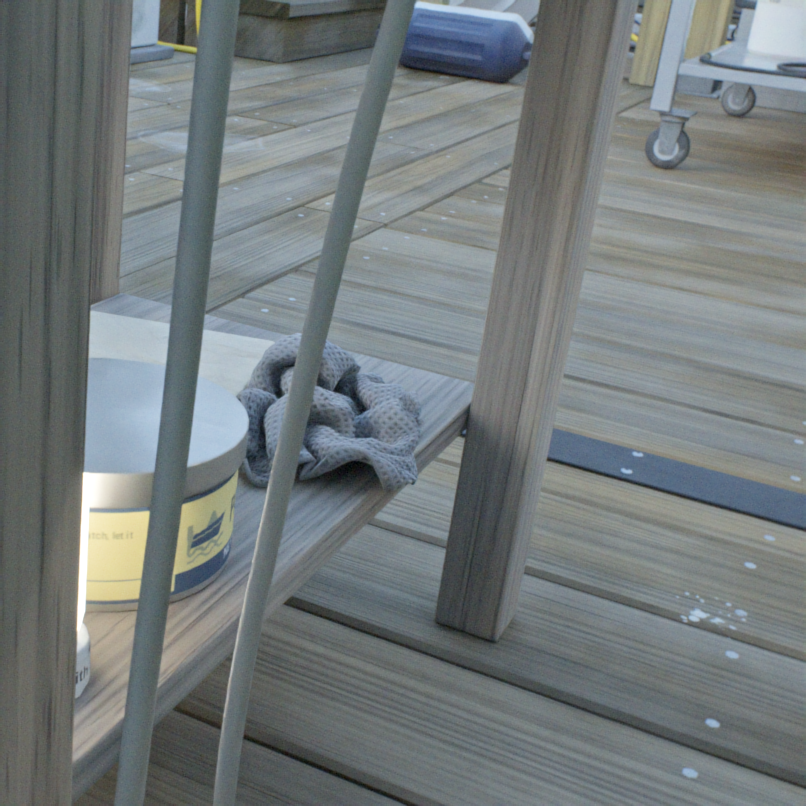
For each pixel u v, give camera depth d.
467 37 3.323
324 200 1.974
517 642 0.847
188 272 0.253
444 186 2.140
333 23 3.590
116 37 0.862
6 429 0.279
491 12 3.563
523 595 0.905
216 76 0.237
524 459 0.791
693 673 0.831
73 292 0.288
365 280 1.594
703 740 0.764
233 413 0.579
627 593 0.920
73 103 0.269
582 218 0.735
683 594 0.925
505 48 3.284
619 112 3.089
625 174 2.372
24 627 0.307
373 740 0.738
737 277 1.754
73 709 0.341
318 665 0.804
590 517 1.029
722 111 3.235
